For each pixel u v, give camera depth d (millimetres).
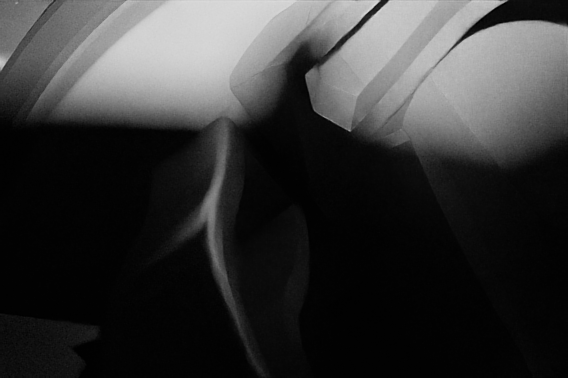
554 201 133
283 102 120
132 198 125
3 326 90
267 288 101
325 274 131
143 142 125
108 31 134
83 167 128
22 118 141
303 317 132
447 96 127
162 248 90
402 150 119
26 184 131
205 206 93
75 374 83
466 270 118
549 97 129
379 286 123
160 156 124
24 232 131
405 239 120
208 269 81
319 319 133
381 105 118
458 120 127
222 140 116
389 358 131
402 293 121
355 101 124
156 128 125
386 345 133
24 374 82
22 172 131
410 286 121
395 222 121
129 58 128
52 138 130
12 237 132
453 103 127
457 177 124
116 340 81
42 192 130
